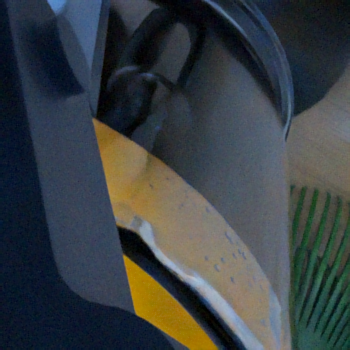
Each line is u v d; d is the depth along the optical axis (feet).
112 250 0.169
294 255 0.766
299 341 0.681
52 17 0.170
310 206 0.803
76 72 0.169
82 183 0.165
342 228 0.806
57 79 0.167
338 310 0.705
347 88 0.729
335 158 0.768
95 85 0.218
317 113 0.749
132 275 0.344
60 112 0.167
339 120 0.747
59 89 0.169
